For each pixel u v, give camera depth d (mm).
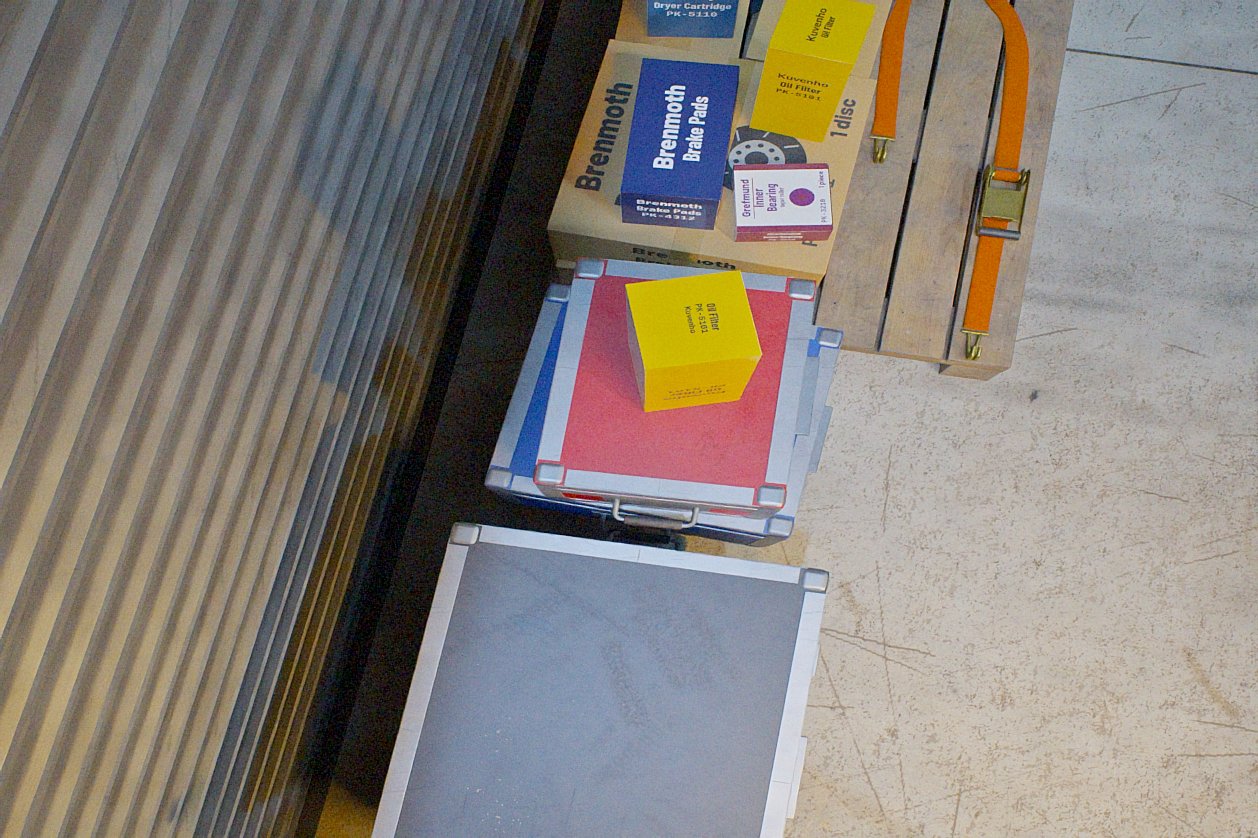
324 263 1472
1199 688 2017
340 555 1860
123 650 1142
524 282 2206
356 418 1756
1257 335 2173
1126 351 2167
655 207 1656
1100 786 1978
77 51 843
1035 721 2005
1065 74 2308
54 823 1095
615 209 1745
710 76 1644
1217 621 2045
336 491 1735
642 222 1729
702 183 1604
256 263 1240
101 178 913
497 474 1588
